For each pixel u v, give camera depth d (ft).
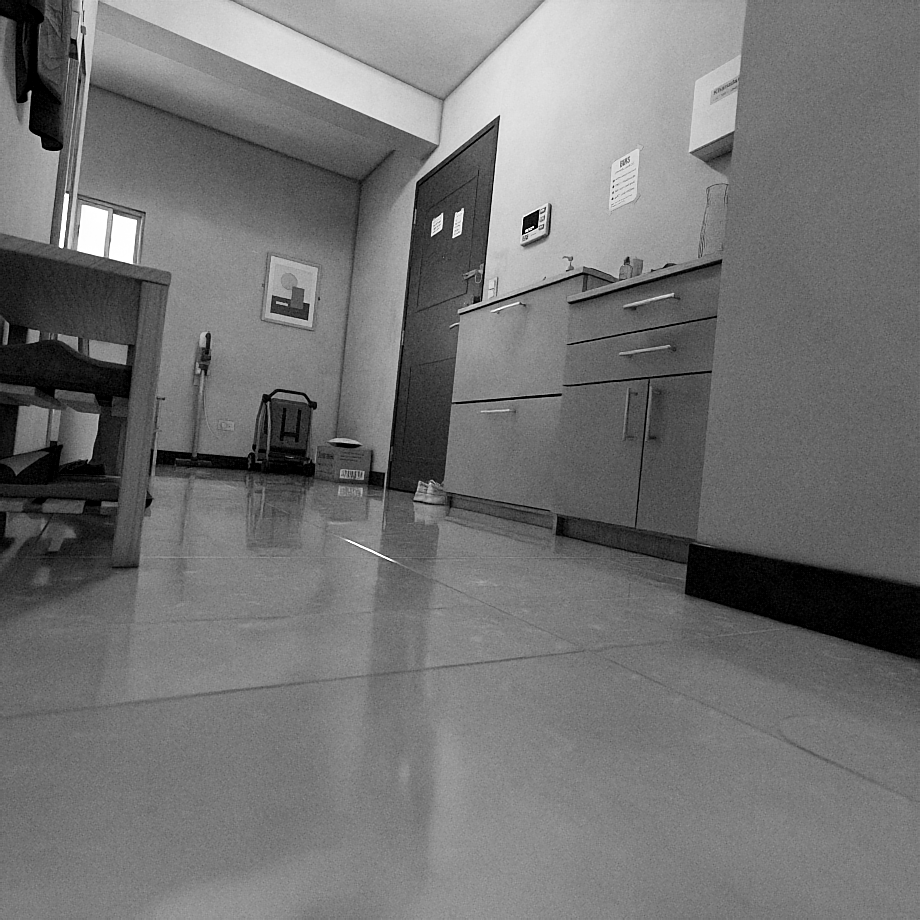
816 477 3.083
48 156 5.982
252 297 15.310
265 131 14.552
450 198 11.928
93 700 1.446
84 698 1.452
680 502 5.070
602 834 1.104
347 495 9.535
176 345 14.420
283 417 14.847
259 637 2.045
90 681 1.553
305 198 15.932
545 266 9.007
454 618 2.553
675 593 3.666
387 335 14.081
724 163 6.425
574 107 8.758
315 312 16.135
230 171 14.915
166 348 14.307
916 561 2.673
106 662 1.691
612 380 5.898
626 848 1.069
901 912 0.971
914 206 2.811
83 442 8.713
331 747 1.330
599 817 1.158
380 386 14.162
